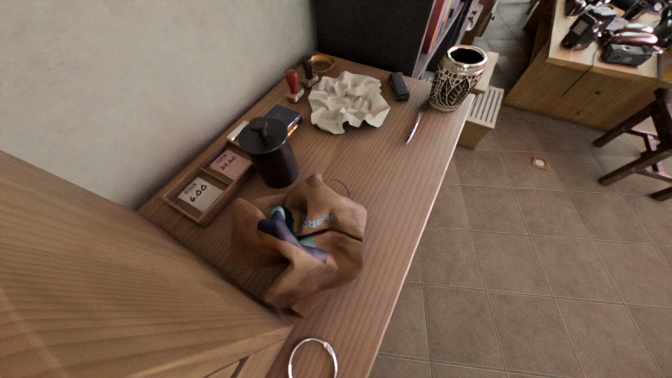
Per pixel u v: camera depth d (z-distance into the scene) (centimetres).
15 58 21.3
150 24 28.8
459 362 89.7
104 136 29.5
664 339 91.1
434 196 34.4
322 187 28.3
